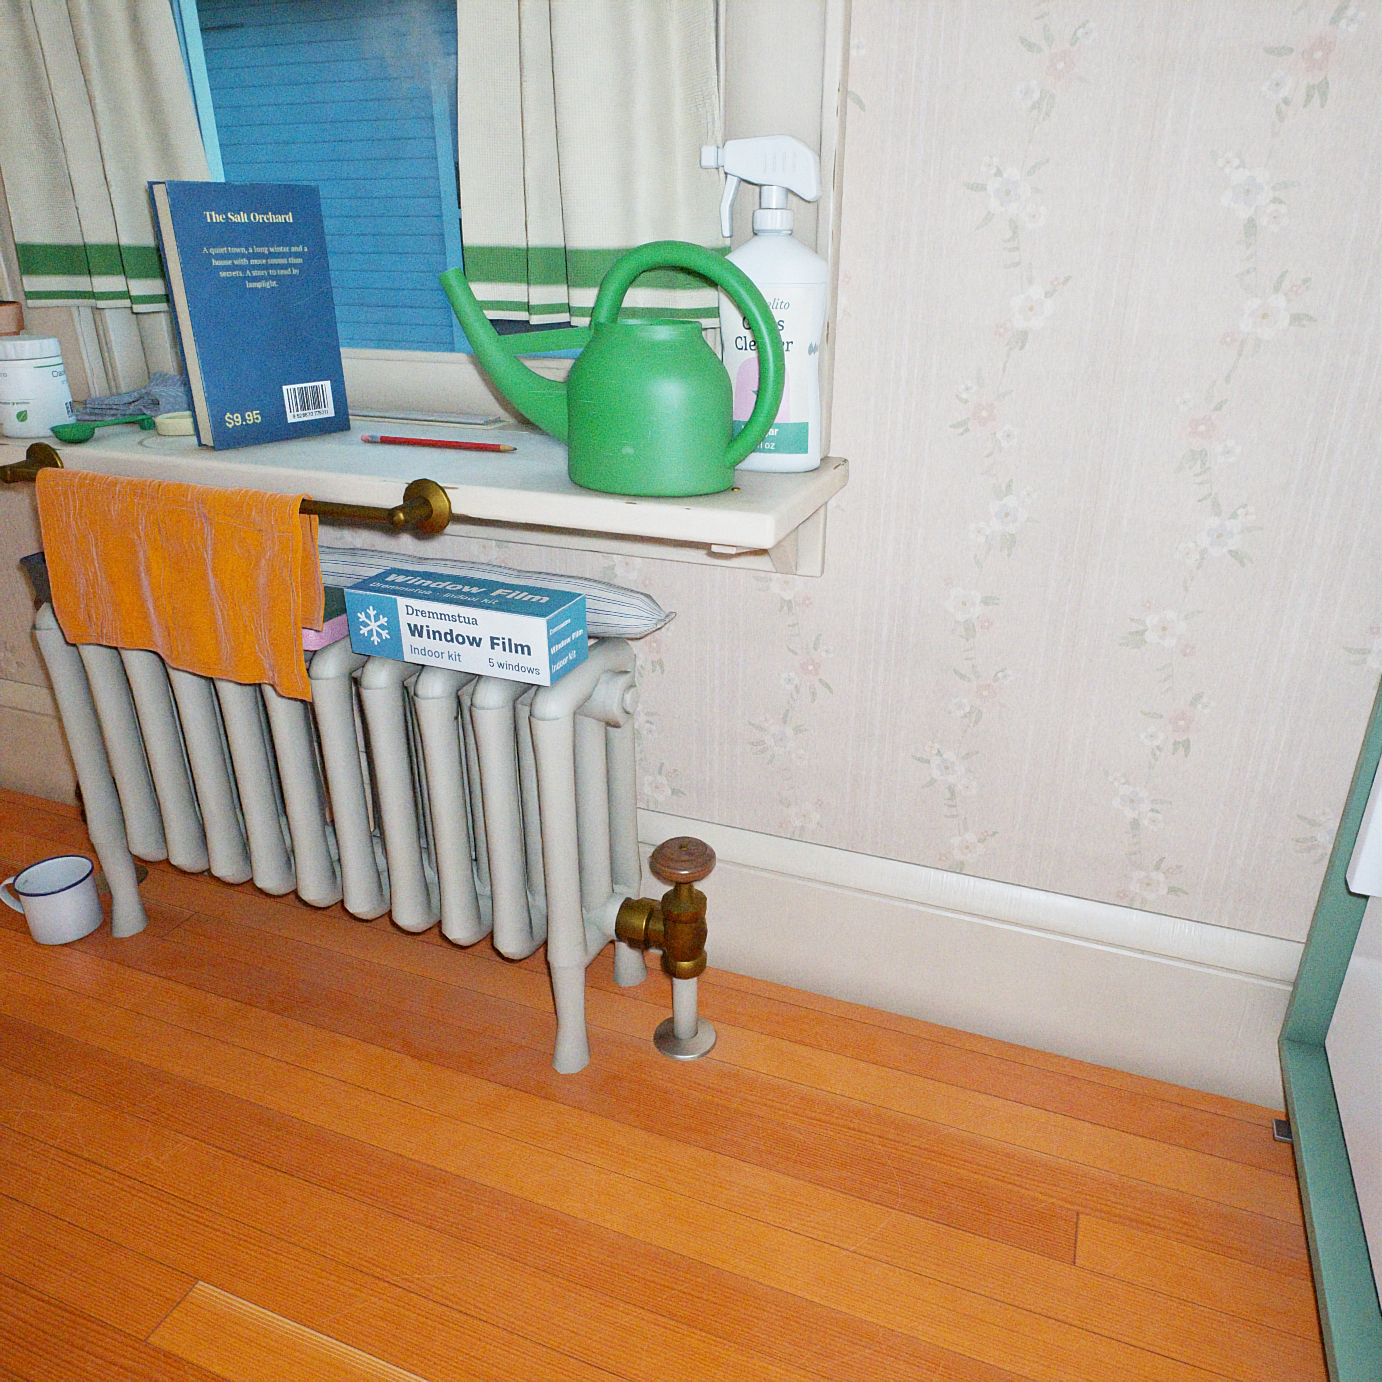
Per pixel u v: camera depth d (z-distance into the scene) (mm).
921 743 1073
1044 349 892
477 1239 925
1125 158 820
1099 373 884
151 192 937
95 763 1239
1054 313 879
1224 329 839
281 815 1270
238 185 964
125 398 1189
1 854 1494
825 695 1093
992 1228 935
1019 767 1044
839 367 961
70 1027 1170
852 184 899
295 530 892
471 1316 859
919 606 1019
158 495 936
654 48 860
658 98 874
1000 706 1027
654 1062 1121
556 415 863
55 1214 948
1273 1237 926
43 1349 834
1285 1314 860
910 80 854
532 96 903
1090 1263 903
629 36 848
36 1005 1203
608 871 1104
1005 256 877
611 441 826
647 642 1149
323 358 1073
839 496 1007
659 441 815
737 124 896
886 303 925
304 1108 1062
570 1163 1000
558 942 1047
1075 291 867
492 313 1028
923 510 982
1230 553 899
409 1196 966
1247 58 769
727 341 897
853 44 859
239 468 958
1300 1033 977
